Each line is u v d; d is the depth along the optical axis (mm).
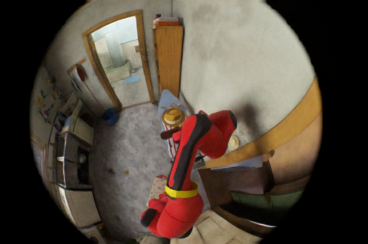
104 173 1280
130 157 1551
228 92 489
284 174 678
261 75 237
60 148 658
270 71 185
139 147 1678
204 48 550
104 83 1361
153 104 2289
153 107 2235
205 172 1453
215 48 445
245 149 404
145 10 576
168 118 960
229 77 440
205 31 439
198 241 319
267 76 209
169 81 1278
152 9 592
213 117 308
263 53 176
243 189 1163
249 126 380
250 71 288
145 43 1089
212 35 404
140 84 2771
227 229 331
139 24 758
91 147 1534
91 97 1451
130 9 471
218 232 359
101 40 1711
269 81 208
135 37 2301
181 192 161
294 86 93
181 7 477
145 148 1676
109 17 429
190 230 149
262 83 247
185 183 174
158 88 2010
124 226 661
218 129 267
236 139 477
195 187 206
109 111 1927
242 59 302
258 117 313
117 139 1729
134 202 1067
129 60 3050
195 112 1088
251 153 358
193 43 657
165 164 1531
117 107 2008
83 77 962
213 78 591
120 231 526
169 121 984
